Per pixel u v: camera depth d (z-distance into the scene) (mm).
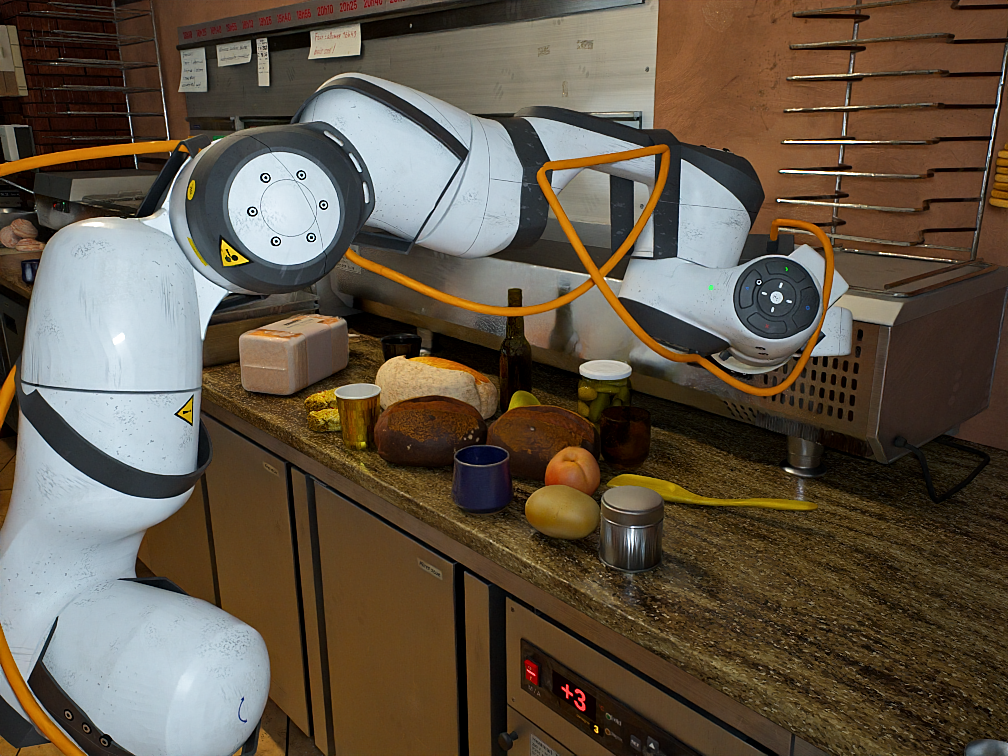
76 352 521
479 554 1176
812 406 1203
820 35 1476
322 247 531
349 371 1845
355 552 1449
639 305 763
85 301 522
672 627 912
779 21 1527
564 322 1523
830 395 1184
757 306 702
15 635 551
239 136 517
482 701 1240
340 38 2557
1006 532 1114
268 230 508
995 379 1377
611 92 1840
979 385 1337
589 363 1404
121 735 516
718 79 1641
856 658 859
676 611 941
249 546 1815
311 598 1626
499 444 1279
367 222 638
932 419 1239
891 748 739
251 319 1897
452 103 2245
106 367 524
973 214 1352
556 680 1090
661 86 1742
